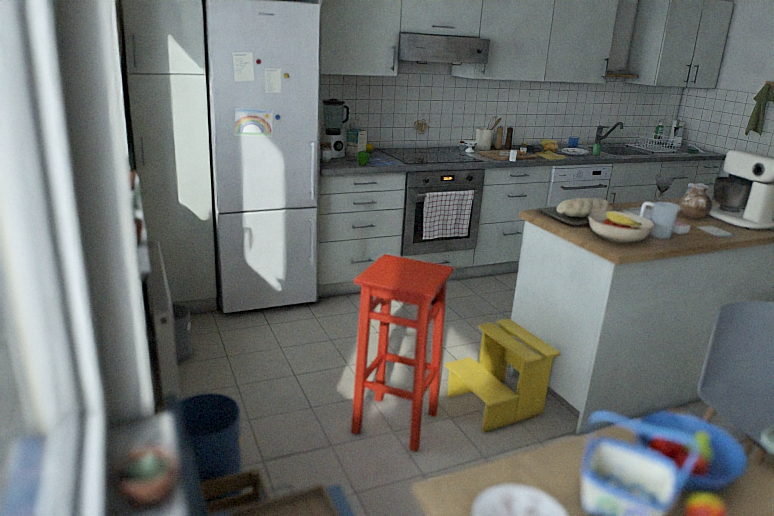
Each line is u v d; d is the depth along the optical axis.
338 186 3.656
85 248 0.993
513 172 4.166
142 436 1.091
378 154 4.075
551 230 2.691
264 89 3.196
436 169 3.854
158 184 3.212
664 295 2.583
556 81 4.321
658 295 2.566
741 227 2.839
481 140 4.445
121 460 0.934
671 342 2.728
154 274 2.390
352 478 2.345
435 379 2.688
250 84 3.156
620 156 4.562
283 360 3.166
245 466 2.374
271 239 3.518
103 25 0.890
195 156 3.241
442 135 4.478
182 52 3.030
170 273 3.412
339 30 3.547
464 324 3.689
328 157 3.719
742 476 1.371
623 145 5.132
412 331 3.564
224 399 2.162
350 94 4.070
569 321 2.665
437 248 4.097
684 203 2.924
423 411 2.800
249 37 3.070
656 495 1.257
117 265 1.025
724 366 2.266
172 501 0.944
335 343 3.373
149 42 2.951
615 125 4.777
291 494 1.599
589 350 2.561
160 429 1.114
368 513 2.175
